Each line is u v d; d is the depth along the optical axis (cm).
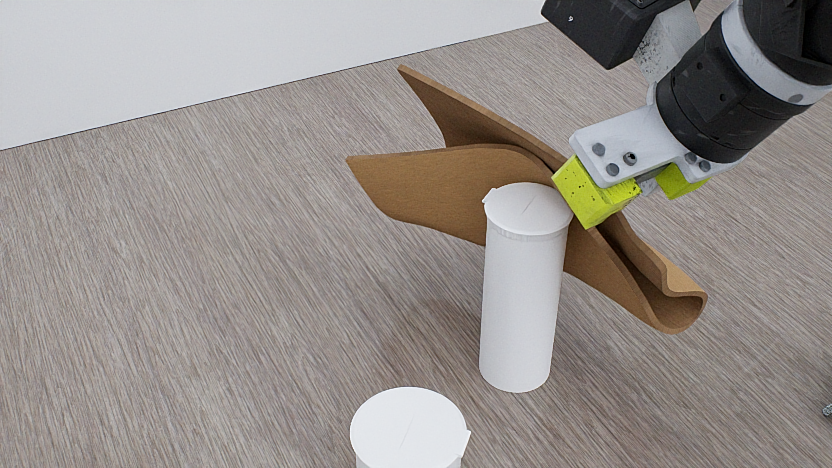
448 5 99.3
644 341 66.4
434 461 41.3
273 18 90.9
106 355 65.4
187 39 88.1
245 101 92.8
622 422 60.6
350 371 64.2
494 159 58.6
